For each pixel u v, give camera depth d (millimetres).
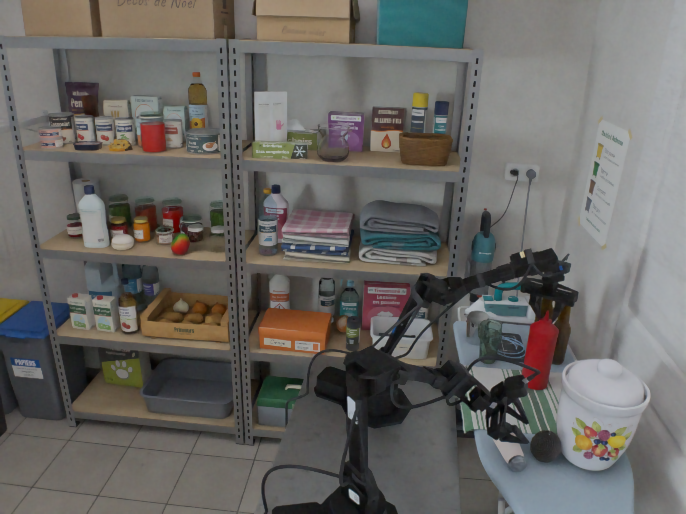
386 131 2238
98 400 2670
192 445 2551
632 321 1569
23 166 2119
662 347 1404
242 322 2308
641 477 1445
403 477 1364
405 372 1040
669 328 1366
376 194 2467
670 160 1411
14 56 2357
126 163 2082
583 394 1203
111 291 2571
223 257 2247
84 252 2247
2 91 2423
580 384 1214
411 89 2279
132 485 2303
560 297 1440
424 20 1844
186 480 2346
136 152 2099
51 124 2182
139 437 2582
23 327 2492
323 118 2356
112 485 2296
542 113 2271
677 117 1394
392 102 2306
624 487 1234
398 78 2267
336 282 2653
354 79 2283
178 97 2372
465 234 2505
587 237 2101
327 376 1669
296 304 2718
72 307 2443
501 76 2229
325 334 2328
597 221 2009
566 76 2206
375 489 1117
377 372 1011
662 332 1399
